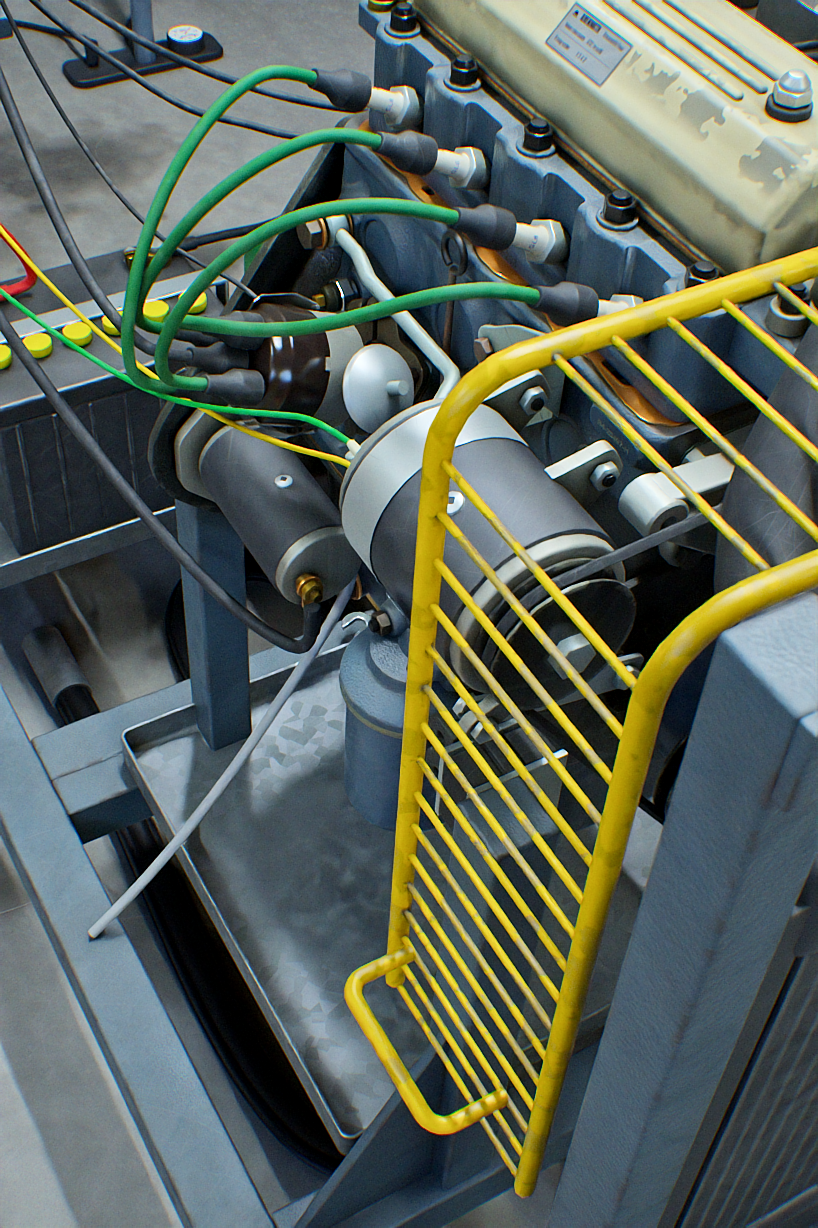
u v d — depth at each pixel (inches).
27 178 88.78
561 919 21.75
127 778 50.43
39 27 100.38
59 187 88.30
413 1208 41.27
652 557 31.40
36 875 47.77
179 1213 42.23
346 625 54.36
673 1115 19.91
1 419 51.55
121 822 51.10
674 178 28.12
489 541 26.48
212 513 43.41
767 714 13.97
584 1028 44.32
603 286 29.64
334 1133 41.74
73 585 67.17
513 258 32.06
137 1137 50.50
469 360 34.33
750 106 27.52
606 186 29.96
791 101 27.00
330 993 45.22
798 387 22.52
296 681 42.70
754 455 22.57
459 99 32.13
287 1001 44.98
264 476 38.71
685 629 16.84
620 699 33.76
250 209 87.67
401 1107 37.65
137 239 85.15
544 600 26.58
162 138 92.39
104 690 63.25
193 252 84.55
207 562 44.67
